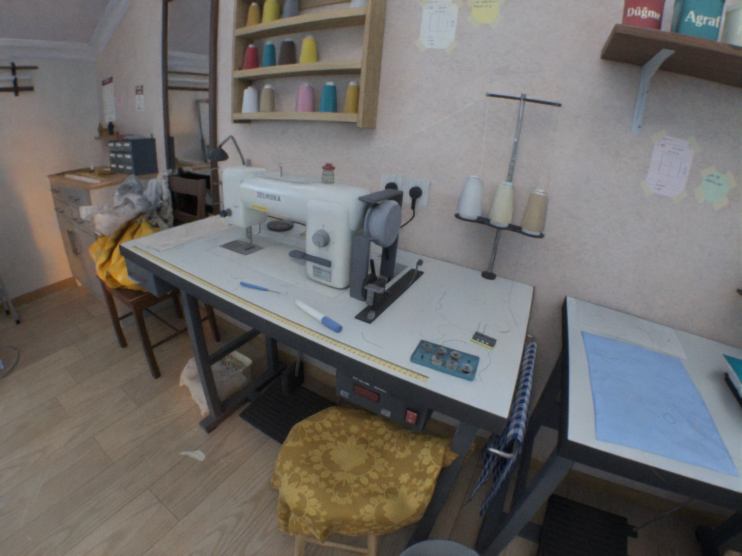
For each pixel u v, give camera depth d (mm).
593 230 798
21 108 1458
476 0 724
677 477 345
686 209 653
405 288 821
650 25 473
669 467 356
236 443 1173
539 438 1089
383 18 848
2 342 1401
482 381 538
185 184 1458
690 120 583
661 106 608
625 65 617
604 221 775
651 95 612
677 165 633
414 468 658
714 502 322
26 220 1685
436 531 919
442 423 1278
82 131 1858
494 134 845
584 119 716
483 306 778
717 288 660
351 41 935
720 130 552
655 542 799
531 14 678
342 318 688
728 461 347
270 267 883
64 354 1433
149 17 1344
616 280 804
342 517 569
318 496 594
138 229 1281
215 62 1214
